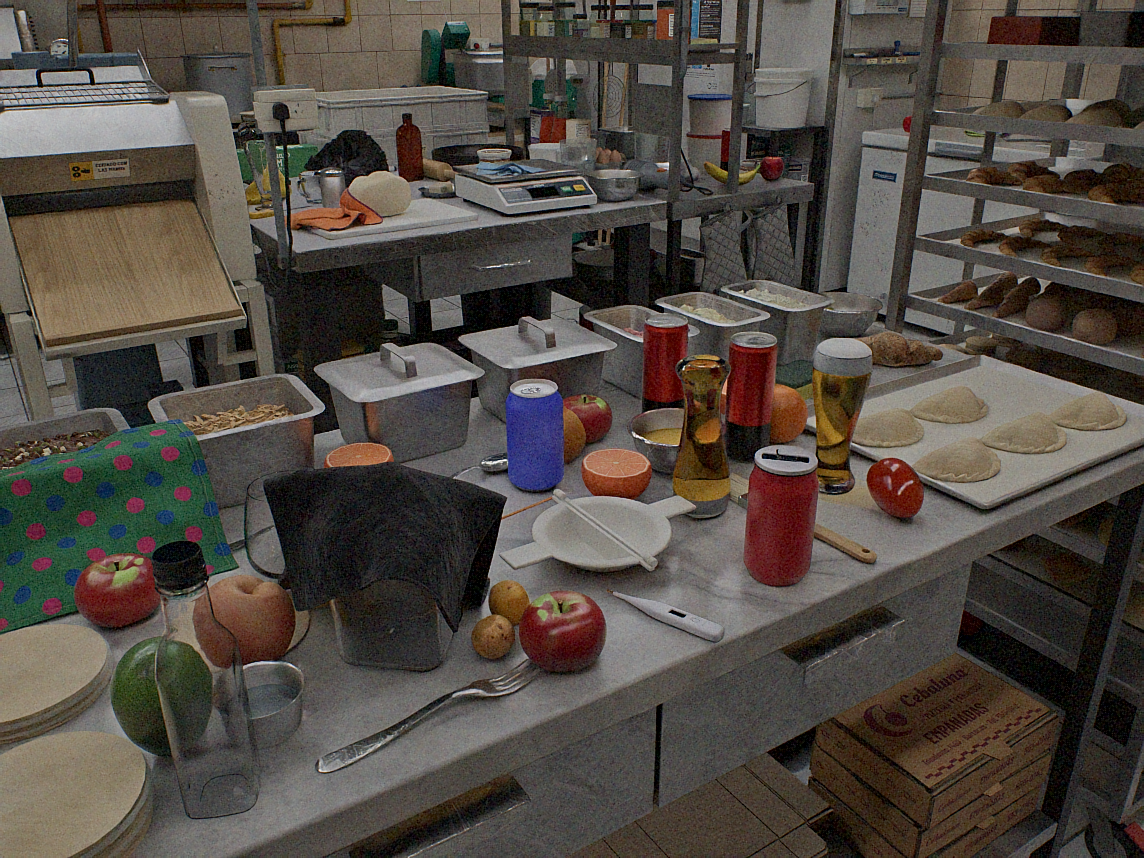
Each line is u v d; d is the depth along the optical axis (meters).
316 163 2.999
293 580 0.786
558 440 1.095
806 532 0.906
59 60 2.805
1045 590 1.686
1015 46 1.511
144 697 0.672
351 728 0.750
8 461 1.005
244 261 2.401
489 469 1.165
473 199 2.717
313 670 0.817
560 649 0.783
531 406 1.065
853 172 4.748
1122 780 1.617
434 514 0.776
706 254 2.886
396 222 2.459
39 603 0.892
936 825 1.365
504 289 3.594
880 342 1.487
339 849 0.688
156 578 0.602
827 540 0.999
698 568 0.961
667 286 2.952
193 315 2.184
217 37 5.180
